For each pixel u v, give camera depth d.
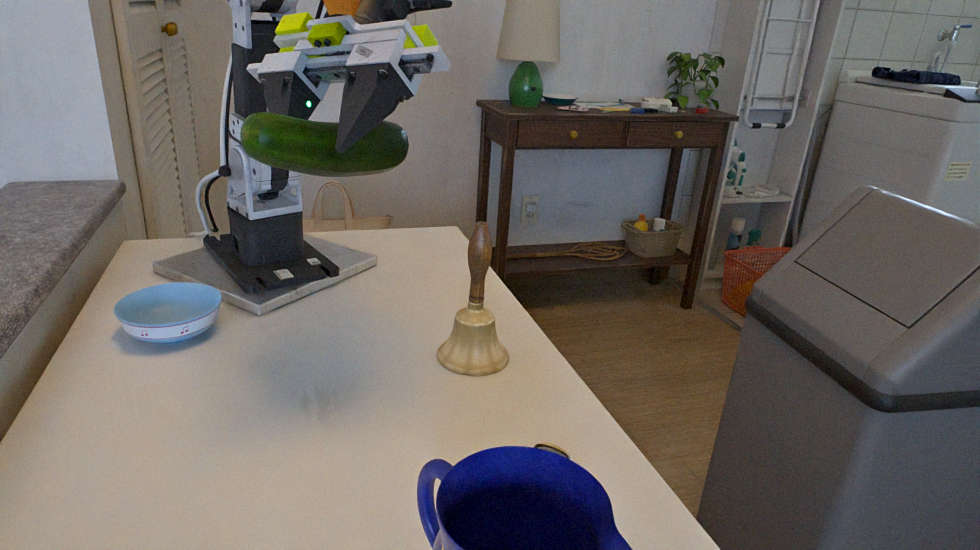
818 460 1.025
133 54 1.164
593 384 2.040
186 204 1.672
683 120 2.237
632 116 2.171
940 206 2.331
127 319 0.704
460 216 2.494
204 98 2.061
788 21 2.481
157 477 0.506
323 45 0.504
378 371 0.671
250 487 0.501
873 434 0.928
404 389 0.642
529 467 0.381
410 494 0.504
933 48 2.862
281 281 0.812
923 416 0.927
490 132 2.262
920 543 1.046
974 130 2.234
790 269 1.142
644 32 2.426
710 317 2.557
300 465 0.528
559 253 2.481
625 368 2.145
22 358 0.654
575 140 2.152
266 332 0.735
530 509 0.399
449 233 1.096
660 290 2.784
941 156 2.259
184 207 1.634
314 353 0.697
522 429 0.591
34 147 1.026
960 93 2.209
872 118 2.508
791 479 1.090
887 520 1.006
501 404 0.627
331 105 2.187
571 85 2.421
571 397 0.646
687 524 0.491
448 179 2.420
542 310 2.528
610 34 2.388
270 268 0.846
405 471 0.529
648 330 2.418
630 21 2.392
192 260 0.882
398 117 2.272
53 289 0.752
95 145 1.051
